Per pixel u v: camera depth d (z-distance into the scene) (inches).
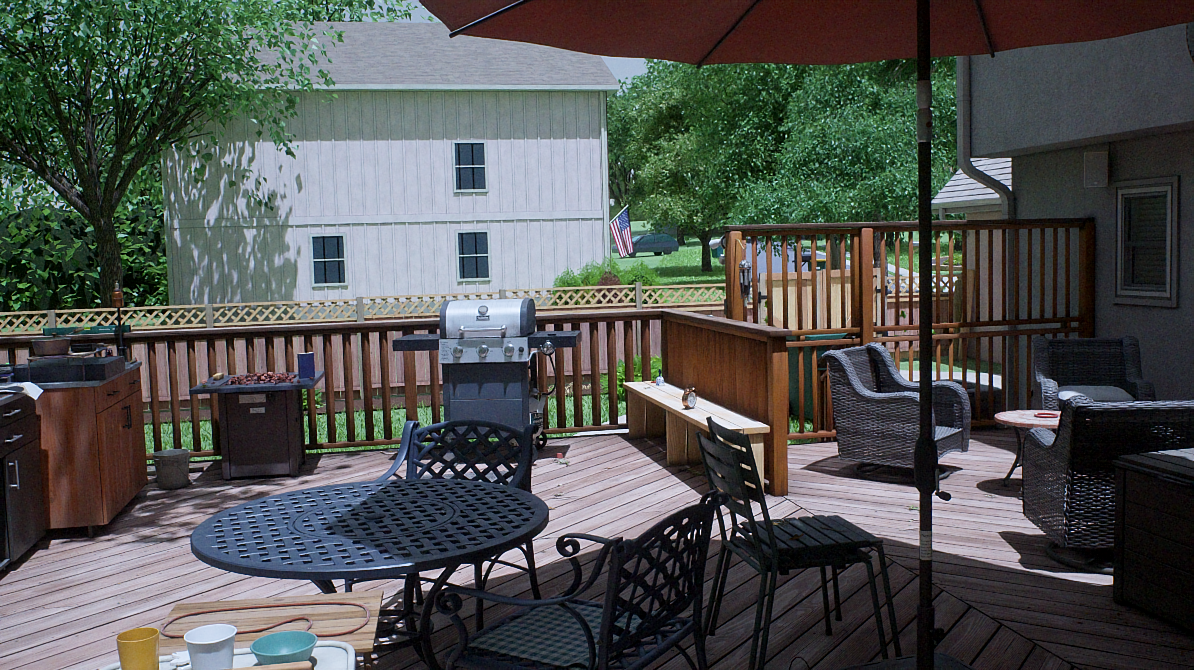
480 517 125.76
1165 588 156.86
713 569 193.03
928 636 124.49
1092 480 179.22
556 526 226.41
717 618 154.37
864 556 140.83
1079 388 268.59
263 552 113.24
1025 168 359.31
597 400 333.01
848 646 153.90
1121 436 176.66
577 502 247.52
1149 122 277.55
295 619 91.49
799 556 139.66
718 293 643.56
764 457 255.35
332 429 315.81
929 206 120.73
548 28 153.09
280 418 282.67
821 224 305.46
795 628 161.86
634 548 99.92
